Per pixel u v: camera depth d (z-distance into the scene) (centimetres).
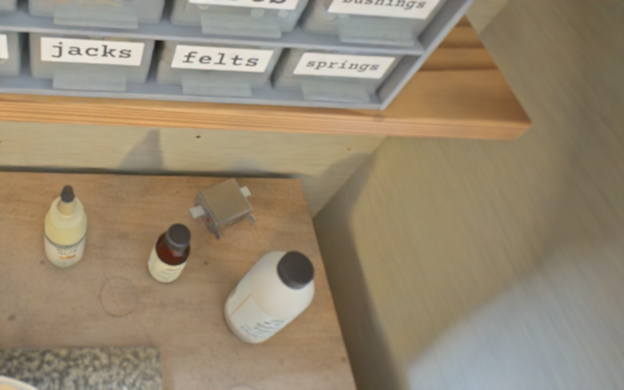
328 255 77.0
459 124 31.0
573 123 40.8
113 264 58.5
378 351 63.8
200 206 62.6
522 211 44.9
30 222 60.3
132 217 62.4
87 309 55.2
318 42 25.9
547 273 42.3
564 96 41.6
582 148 40.0
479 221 49.4
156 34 24.8
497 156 47.8
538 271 43.1
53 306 54.9
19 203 61.6
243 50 26.7
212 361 53.6
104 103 28.1
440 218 54.6
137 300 56.4
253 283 48.5
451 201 53.1
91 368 51.1
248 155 66.5
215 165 68.1
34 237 59.2
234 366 53.6
